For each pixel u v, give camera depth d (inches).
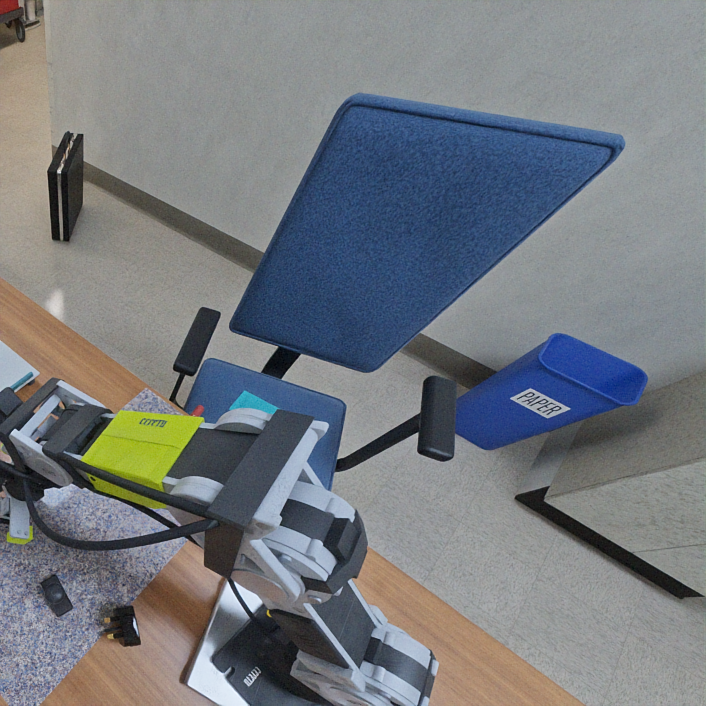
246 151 59.29
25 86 109.76
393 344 29.60
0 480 14.88
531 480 50.27
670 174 35.40
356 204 23.71
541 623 43.52
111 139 74.83
